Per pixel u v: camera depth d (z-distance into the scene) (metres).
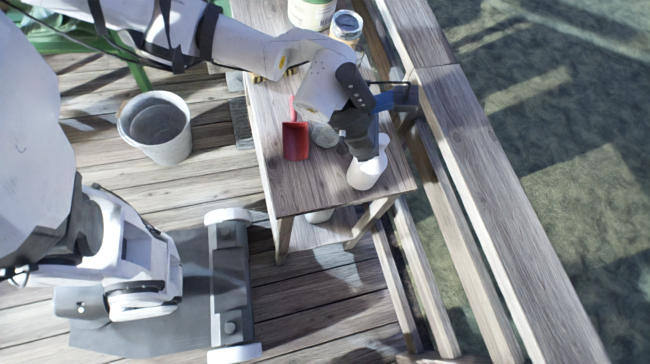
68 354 1.356
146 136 1.726
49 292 1.435
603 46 2.569
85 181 1.645
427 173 1.035
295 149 0.947
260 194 1.731
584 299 1.735
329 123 0.627
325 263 1.631
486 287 0.873
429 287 1.156
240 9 1.139
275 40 0.548
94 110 1.805
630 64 2.523
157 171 1.712
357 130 0.635
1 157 0.314
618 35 2.645
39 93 0.386
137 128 1.647
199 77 1.976
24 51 0.360
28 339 1.359
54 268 0.570
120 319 1.161
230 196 1.707
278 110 0.995
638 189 2.062
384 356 1.498
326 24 1.131
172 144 1.536
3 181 0.316
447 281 1.683
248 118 1.757
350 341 1.505
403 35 0.955
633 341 1.678
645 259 1.873
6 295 1.411
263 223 1.672
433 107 0.863
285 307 1.528
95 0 0.466
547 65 2.406
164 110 1.694
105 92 1.858
